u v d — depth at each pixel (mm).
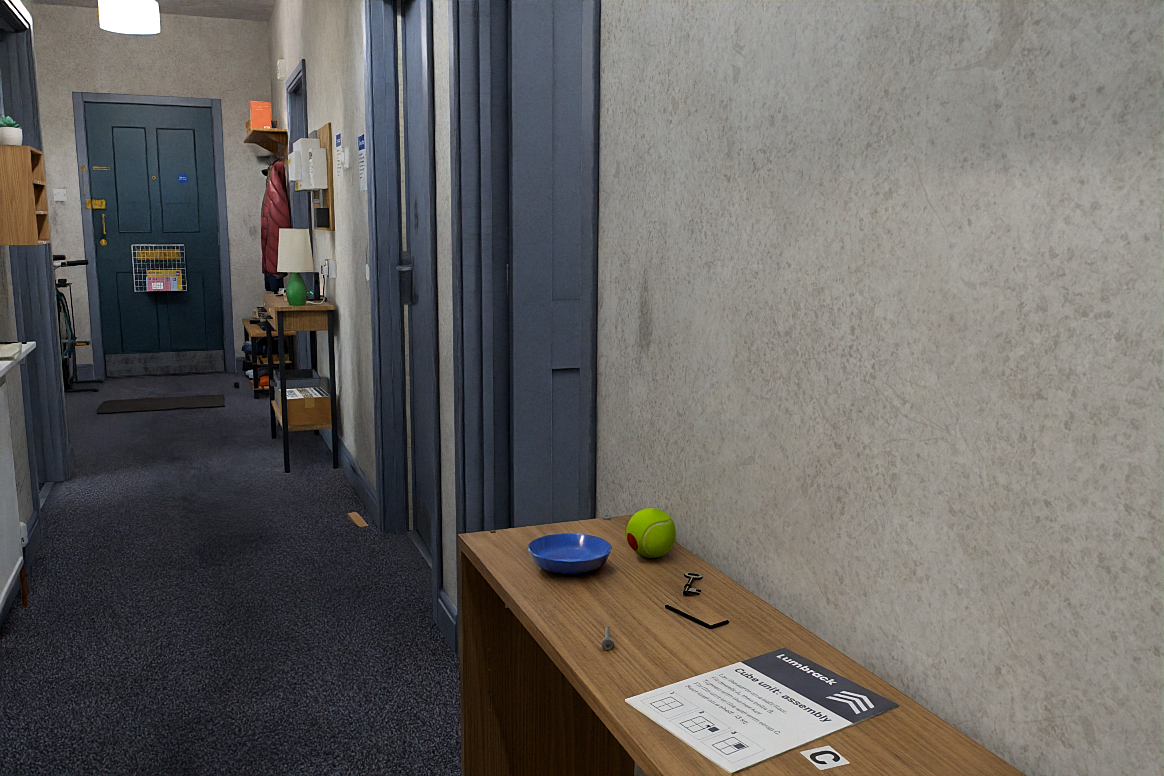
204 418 5952
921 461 942
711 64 1271
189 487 4429
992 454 857
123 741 2279
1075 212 763
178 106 7304
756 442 1221
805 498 1128
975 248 862
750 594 1188
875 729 874
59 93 6980
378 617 3005
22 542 3011
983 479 869
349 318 4369
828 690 941
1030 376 813
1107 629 757
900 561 979
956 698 916
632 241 1529
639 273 1512
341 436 4845
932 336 919
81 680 2579
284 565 3441
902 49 934
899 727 877
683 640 1056
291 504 4176
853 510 1046
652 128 1441
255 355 6552
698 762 818
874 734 865
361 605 3091
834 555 1082
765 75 1155
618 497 1639
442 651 2765
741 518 1266
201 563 3459
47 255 4349
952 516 907
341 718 2397
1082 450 769
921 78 913
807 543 1130
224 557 3519
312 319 4642
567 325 2571
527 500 2620
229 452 5096
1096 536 762
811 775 800
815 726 874
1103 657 762
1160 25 688
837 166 1038
